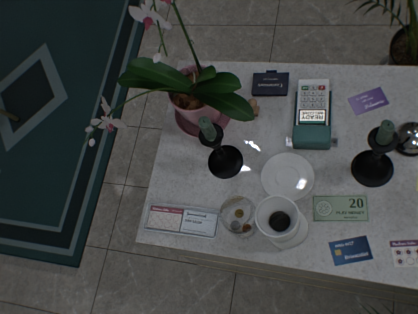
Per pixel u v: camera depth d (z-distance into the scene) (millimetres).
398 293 1223
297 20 2120
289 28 2115
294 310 1652
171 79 1034
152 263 1854
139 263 1868
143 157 2053
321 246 983
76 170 2110
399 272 926
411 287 911
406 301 1416
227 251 1030
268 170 1068
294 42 2080
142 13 618
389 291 1229
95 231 1973
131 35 2336
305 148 1063
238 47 2148
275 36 2118
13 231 2071
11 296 1957
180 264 1822
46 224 2042
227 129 1148
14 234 2064
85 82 2295
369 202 993
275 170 1066
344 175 1029
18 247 2033
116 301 1832
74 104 2260
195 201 1096
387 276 929
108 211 1994
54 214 2051
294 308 1655
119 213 1977
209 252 1040
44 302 1909
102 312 1830
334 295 1638
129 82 1059
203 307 1737
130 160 2064
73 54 2386
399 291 1185
